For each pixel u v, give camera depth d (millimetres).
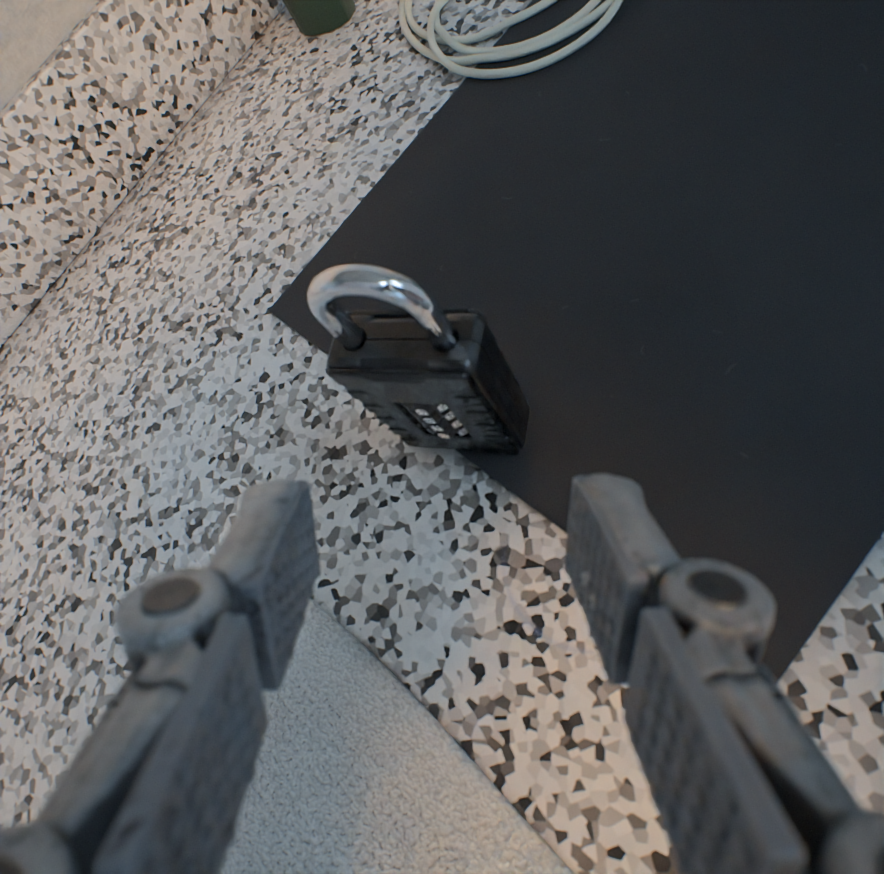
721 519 190
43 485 322
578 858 173
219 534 266
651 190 248
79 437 327
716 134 247
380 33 369
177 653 76
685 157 248
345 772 204
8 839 53
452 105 314
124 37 360
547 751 186
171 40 380
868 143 221
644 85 271
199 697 69
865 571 174
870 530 175
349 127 344
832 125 229
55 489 318
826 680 167
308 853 199
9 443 348
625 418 215
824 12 250
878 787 155
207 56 401
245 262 332
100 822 59
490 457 228
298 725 217
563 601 201
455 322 170
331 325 167
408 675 211
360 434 258
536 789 183
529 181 274
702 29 271
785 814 61
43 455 332
